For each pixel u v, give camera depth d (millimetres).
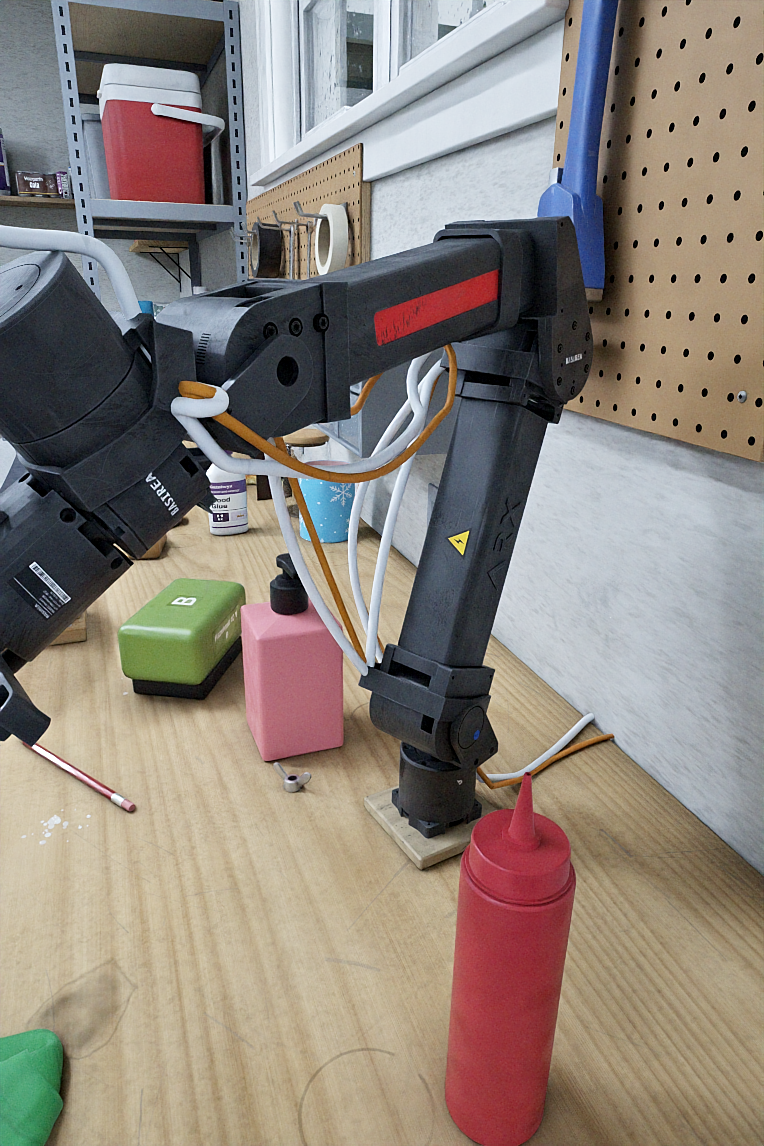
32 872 556
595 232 607
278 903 532
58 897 534
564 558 784
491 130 799
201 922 515
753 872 569
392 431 571
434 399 876
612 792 656
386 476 1274
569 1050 433
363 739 726
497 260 448
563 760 700
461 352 524
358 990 468
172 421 305
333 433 986
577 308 500
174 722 749
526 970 339
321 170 1360
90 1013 450
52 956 487
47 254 280
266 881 552
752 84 478
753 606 552
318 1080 414
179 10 1914
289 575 649
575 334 506
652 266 581
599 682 748
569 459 756
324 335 353
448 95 882
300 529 1300
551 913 330
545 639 837
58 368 267
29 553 291
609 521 704
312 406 361
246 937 504
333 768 682
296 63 1693
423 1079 416
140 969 479
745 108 485
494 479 515
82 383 274
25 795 639
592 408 673
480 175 864
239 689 812
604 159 621
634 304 606
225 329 319
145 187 2130
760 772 563
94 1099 403
